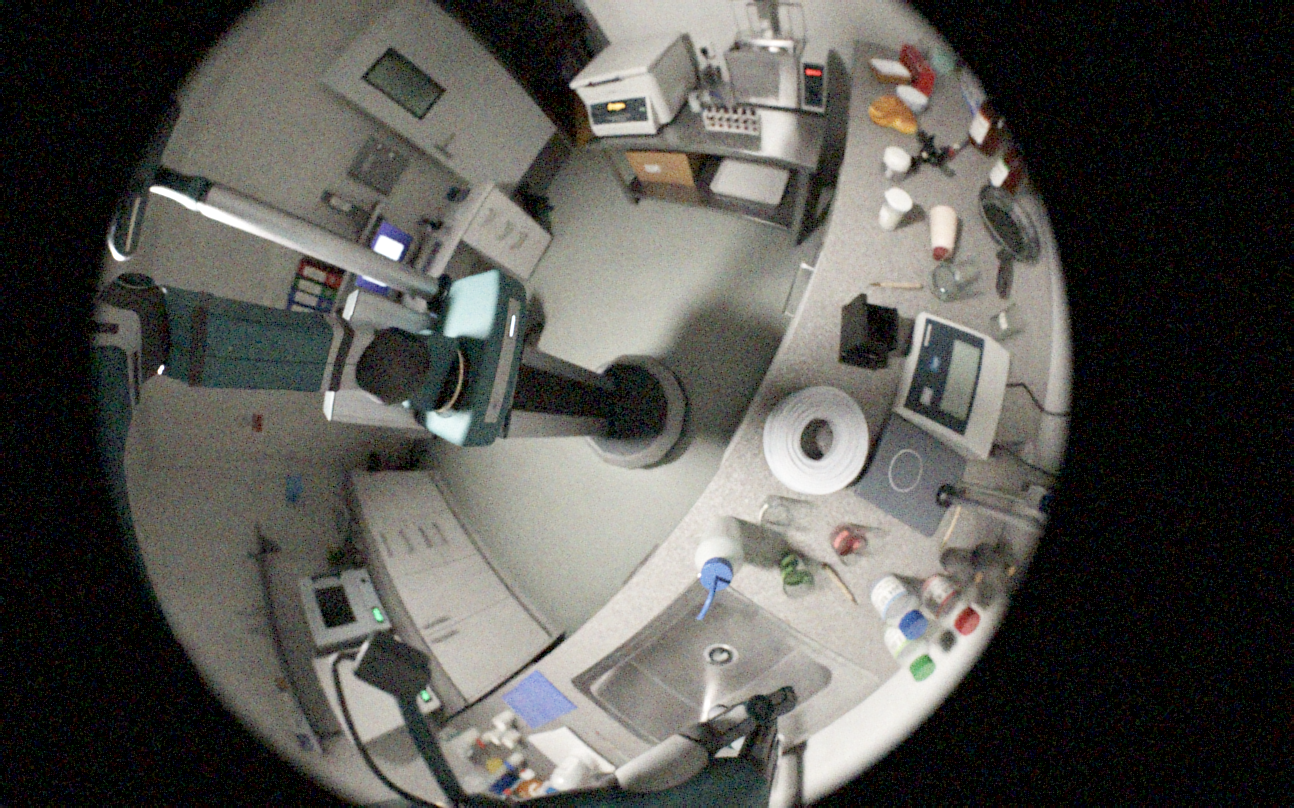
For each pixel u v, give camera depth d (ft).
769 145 2.332
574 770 0.853
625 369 4.175
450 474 7.282
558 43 6.108
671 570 1.394
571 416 3.189
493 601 4.421
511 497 5.919
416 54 2.986
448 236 5.203
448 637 3.169
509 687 1.719
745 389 3.903
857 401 1.050
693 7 1.748
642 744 0.970
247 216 0.611
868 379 1.029
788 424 1.112
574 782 0.726
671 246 5.039
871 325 1.049
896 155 0.780
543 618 4.710
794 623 0.907
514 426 2.411
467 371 1.356
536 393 2.633
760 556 1.154
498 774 1.161
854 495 0.956
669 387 3.832
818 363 1.210
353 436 6.906
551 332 6.212
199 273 2.210
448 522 5.890
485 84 4.427
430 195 5.688
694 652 1.515
